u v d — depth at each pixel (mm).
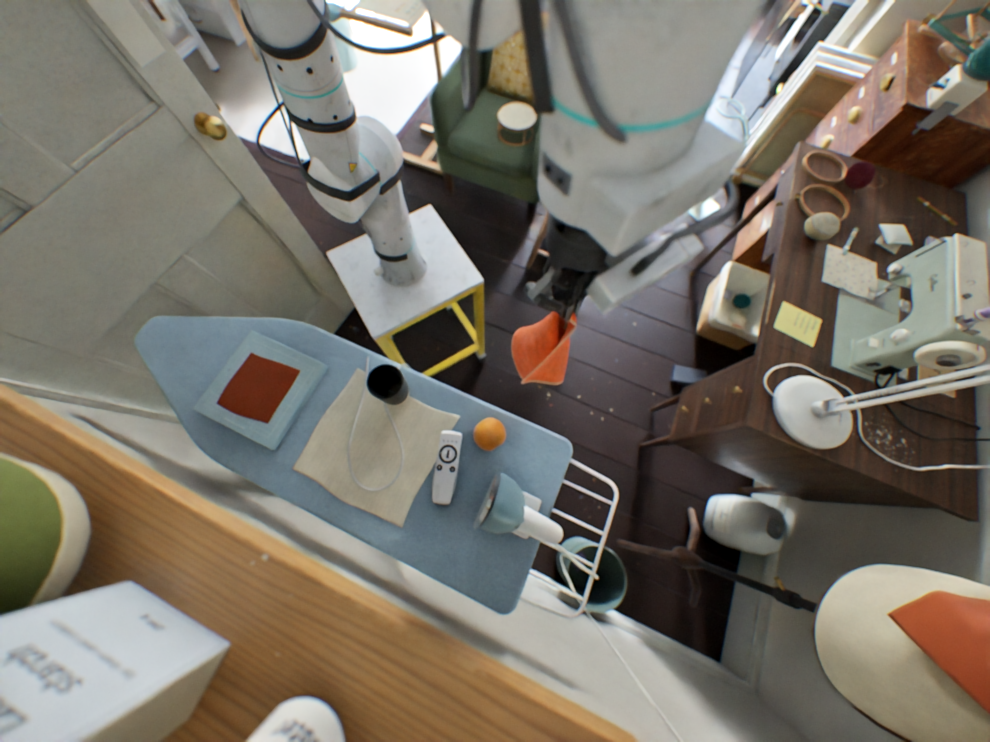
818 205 1114
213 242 1021
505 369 1718
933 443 857
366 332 1779
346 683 208
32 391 749
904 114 1090
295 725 175
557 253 288
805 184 1145
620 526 1481
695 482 1545
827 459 844
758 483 1519
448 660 213
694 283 1897
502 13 165
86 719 139
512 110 1592
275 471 707
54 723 133
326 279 1521
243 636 216
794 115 1765
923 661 491
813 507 1241
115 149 731
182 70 765
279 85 476
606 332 1791
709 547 1456
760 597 1268
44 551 194
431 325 1796
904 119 1100
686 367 1730
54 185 677
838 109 1448
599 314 1827
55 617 175
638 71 144
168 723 183
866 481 900
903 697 497
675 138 174
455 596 788
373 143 663
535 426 745
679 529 1479
